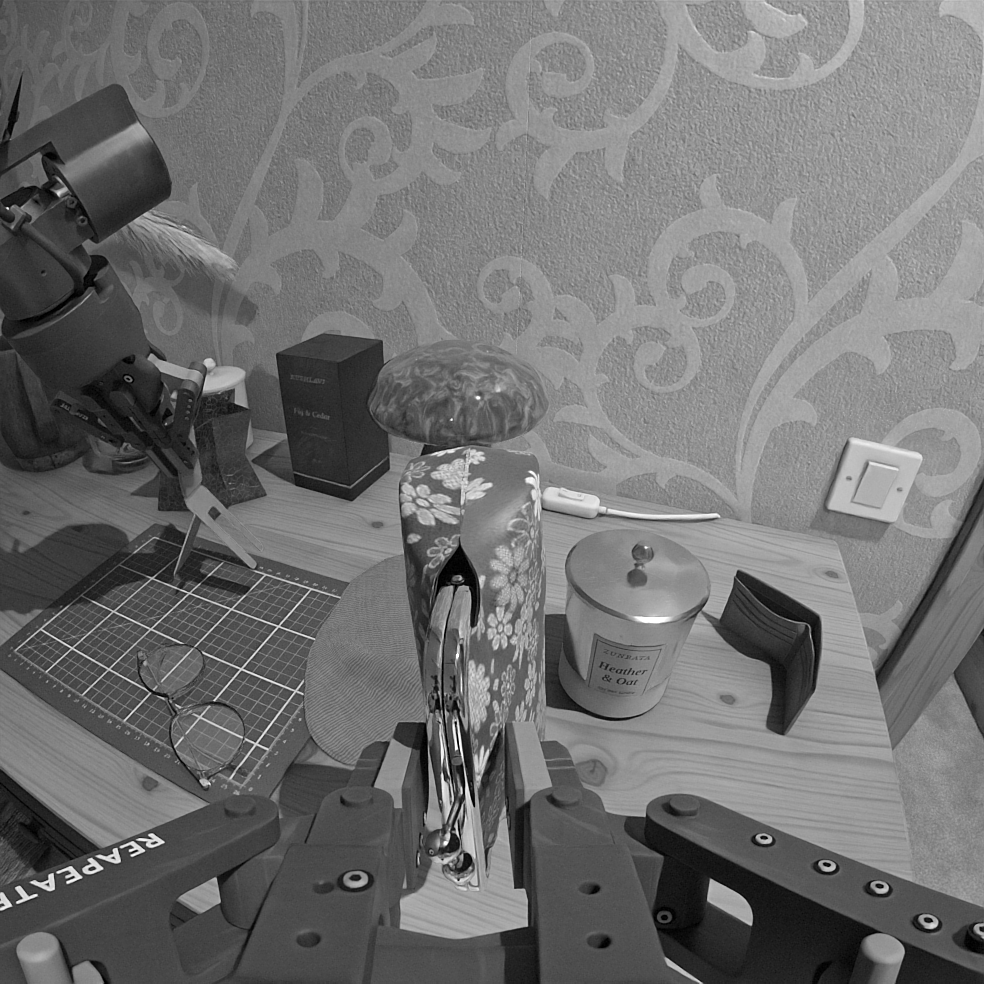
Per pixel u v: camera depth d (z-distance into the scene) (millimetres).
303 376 532
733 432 556
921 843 1041
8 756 298
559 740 352
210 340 723
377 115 501
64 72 563
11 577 456
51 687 351
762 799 307
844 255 431
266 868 73
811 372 496
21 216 198
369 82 484
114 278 271
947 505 504
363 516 569
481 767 118
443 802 111
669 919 72
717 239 467
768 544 543
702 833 72
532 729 120
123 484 611
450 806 111
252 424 775
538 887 55
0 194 714
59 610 421
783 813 297
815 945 51
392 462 667
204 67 517
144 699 354
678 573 335
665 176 453
